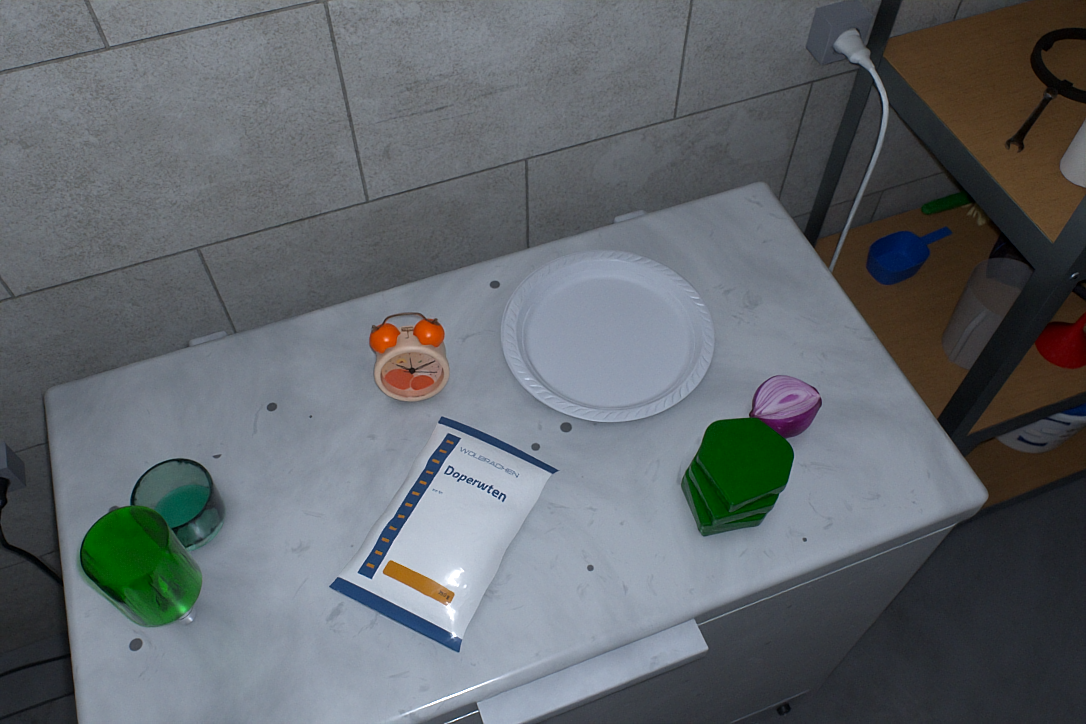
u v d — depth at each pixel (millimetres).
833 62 1361
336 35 1035
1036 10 1374
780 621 1168
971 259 1658
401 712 929
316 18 1010
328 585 1001
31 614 1740
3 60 924
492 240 1394
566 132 1277
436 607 947
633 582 1003
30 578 1647
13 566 1600
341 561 1016
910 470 1077
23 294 1156
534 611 985
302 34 1019
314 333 1186
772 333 1186
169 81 1005
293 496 1060
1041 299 1165
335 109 1111
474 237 1374
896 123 1530
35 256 1119
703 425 1111
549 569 1011
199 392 1137
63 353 1258
